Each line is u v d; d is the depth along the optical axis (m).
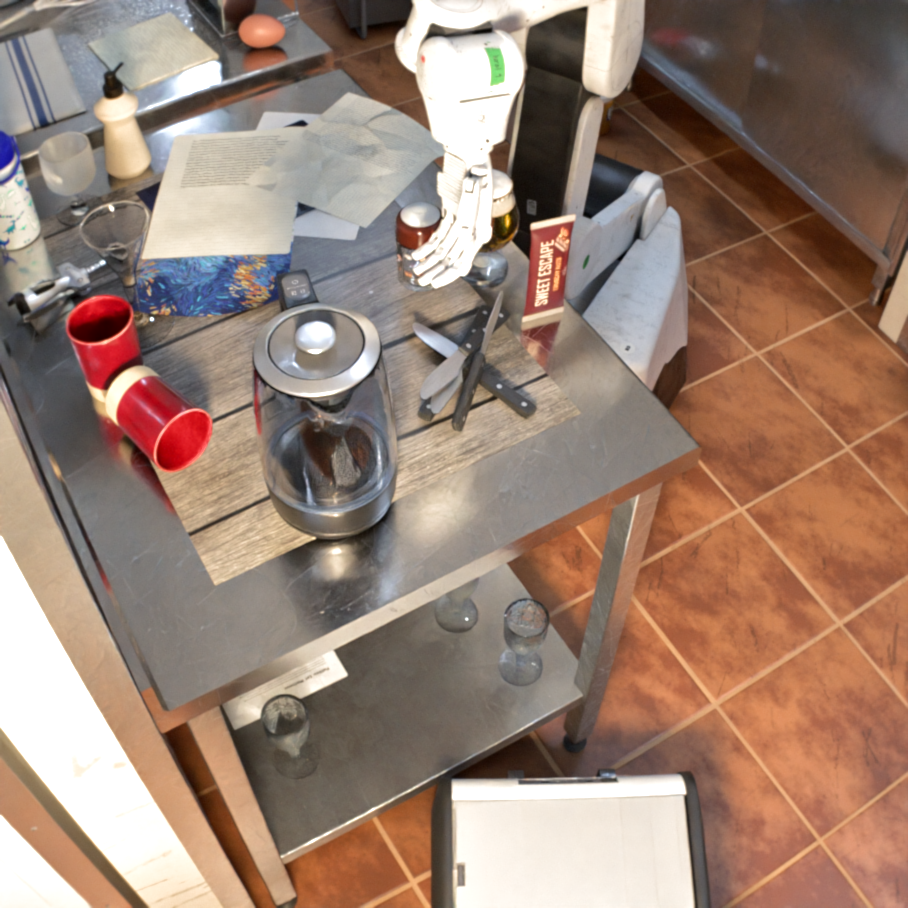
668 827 1.502
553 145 1.875
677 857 1.475
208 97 1.733
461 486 1.263
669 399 2.403
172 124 1.758
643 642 2.139
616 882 1.455
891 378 2.574
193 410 1.225
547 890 1.448
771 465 2.406
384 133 1.666
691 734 2.020
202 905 1.502
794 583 2.221
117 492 1.251
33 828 1.080
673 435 1.313
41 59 1.787
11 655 0.870
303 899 1.821
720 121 2.903
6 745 1.038
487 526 1.231
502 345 1.396
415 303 1.439
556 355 1.388
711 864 1.863
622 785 1.550
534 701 1.805
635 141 3.121
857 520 2.318
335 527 1.185
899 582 2.224
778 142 2.738
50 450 1.286
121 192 1.584
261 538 1.216
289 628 1.149
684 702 2.060
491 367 1.373
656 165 3.053
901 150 2.365
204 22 1.855
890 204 2.475
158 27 1.841
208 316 1.423
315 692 1.809
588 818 1.513
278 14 1.830
